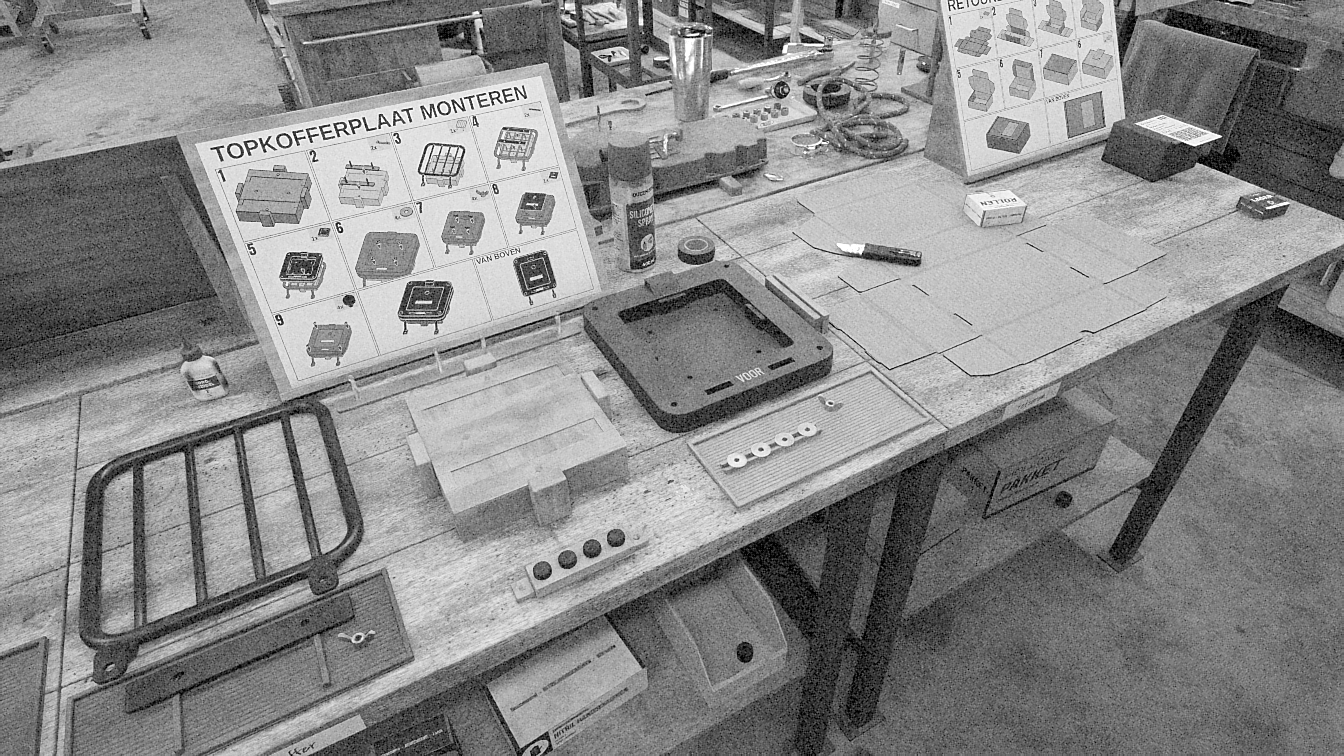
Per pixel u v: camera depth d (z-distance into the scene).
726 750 1.489
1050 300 1.094
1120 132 1.391
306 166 0.933
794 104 1.668
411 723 1.269
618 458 0.834
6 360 1.040
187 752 0.629
